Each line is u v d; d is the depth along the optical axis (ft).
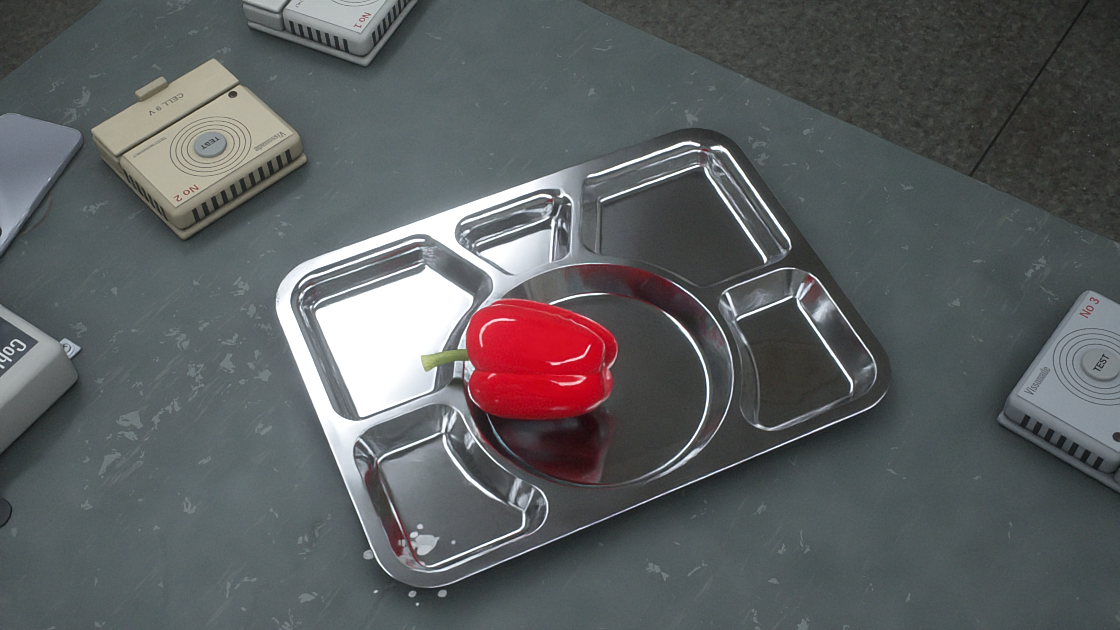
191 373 3.354
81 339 3.419
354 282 3.482
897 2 8.118
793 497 3.129
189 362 3.373
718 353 3.304
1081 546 3.048
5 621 2.991
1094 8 8.055
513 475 3.088
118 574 3.050
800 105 3.837
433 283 3.498
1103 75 7.741
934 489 3.135
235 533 3.102
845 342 3.319
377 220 3.624
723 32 8.000
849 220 3.595
